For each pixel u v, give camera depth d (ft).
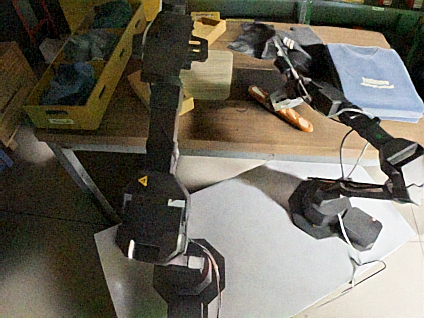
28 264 4.599
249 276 2.594
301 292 2.489
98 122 2.873
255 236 2.818
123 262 2.683
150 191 1.389
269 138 2.737
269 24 3.804
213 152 2.942
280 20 7.980
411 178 1.589
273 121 2.858
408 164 1.587
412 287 4.235
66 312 4.157
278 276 2.584
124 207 1.411
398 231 2.773
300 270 2.607
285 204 3.008
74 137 2.864
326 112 2.081
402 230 2.776
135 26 3.849
